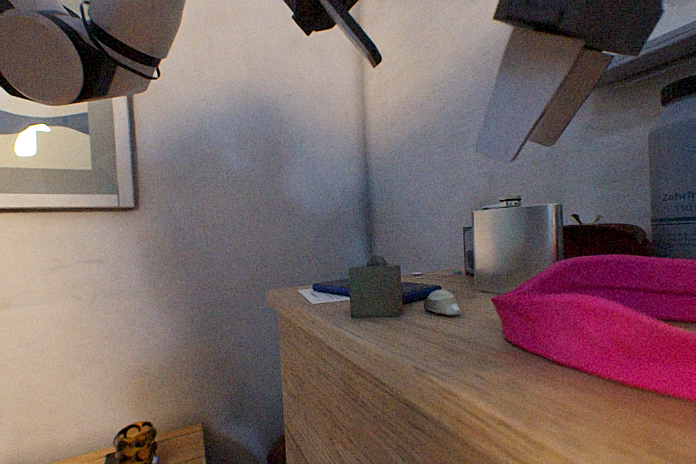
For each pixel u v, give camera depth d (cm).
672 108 35.4
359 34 22.4
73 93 31.7
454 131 77.3
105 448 79.1
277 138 100.0
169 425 87.3
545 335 17.6
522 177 62.8
